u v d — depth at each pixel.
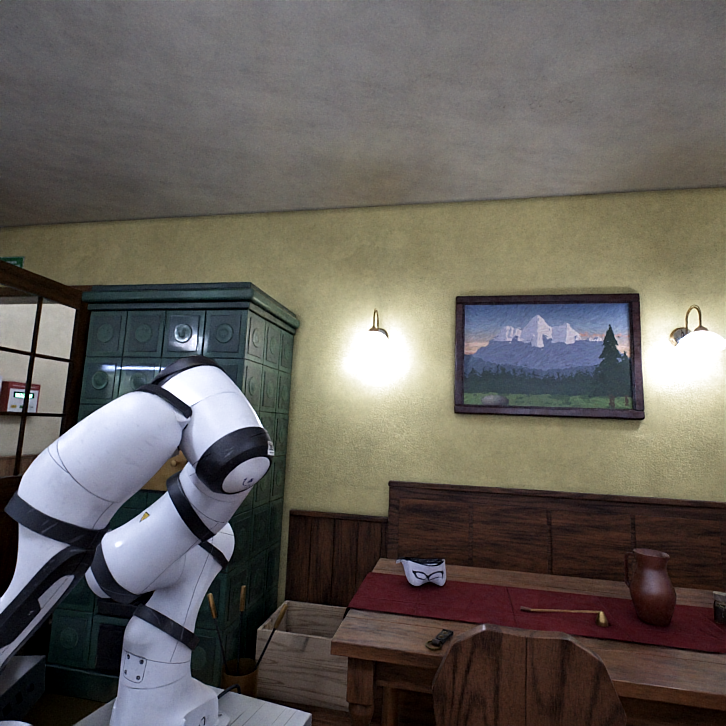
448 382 2.668
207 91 1.953
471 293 2.715
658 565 1.388
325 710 2.115
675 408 2.418
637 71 1.752
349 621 1.321
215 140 2.293
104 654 2.128
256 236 3.049
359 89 1.905
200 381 0.623
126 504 2.232
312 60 1.763
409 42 1.663
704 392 2.403
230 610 2.109
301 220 3.001
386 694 1.800
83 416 2.345
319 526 2.677
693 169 2.374
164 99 2.013
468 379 2.636
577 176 2.482
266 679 2.202
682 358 2.446
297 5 1.533
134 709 0.720
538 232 2.690
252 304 2.273
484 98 1.927
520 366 2.590
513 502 2.443
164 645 0.740
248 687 1.837
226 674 1.836
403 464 2.651
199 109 2.068
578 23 1.558
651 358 2.475
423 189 2.682
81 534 0.515
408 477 2.636
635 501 2.318
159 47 1.731
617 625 1.360
